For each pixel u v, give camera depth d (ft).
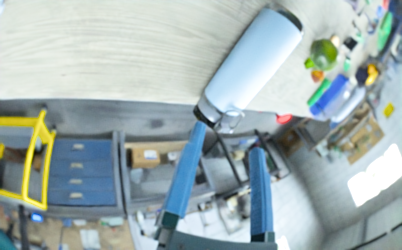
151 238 4.354
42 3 0.225
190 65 0.819
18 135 1.899
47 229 2.394
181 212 0.269
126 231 4.167
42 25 0.300
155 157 5.175
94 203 2.933
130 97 0.852
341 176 7.410
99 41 0.521
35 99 2.464
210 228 5.563
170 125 5.596
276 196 8.260
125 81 0.752
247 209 6.861
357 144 6.518
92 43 0.512
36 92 0.508
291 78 1.217
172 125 5.636
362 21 0.708
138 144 4.883
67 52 0.475
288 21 0.480
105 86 0.722
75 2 0.325
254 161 0.497
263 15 0.542
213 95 0.802
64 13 0.332
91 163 3.626
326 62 0.790
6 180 2.100
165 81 0.852
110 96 0.787
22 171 3.029
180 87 0.927
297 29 0.493
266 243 0.231
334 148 7.826
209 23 0.640
